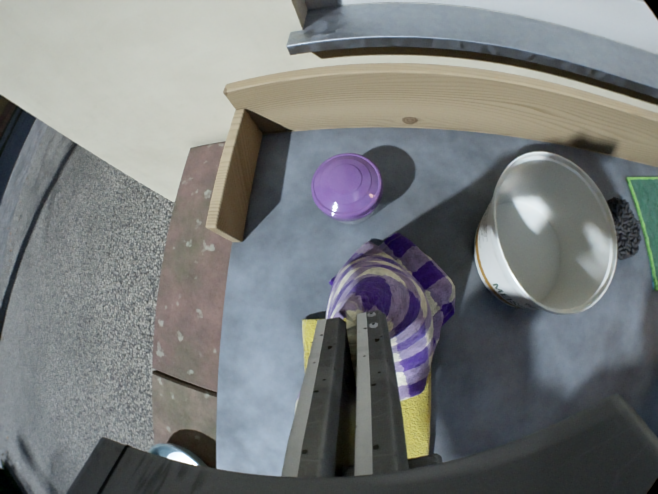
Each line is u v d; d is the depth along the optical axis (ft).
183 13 0.919
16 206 9.018
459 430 0.855
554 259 0.899
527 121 0.943
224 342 1.182
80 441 4.539
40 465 4.834
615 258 0.544
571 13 0.664
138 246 5.168
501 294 0.846
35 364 5.703
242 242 1.274
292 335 1.119
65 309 5.581
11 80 0.969
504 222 0.998
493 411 0.837
